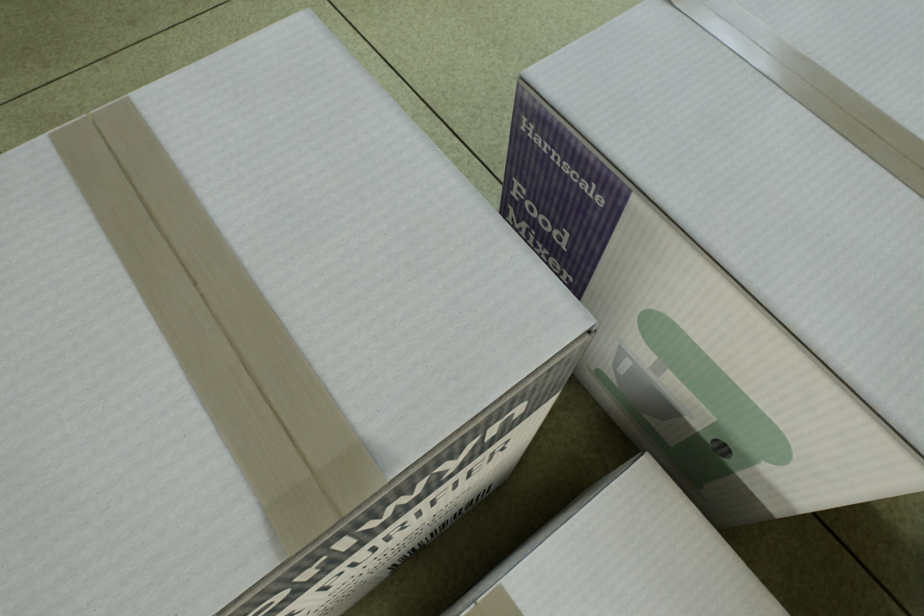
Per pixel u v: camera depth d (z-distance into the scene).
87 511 0.244
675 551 0.461
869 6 0.525
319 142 0.327
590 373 0.710
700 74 0.488
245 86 0.345
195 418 0.261
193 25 1.031
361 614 0.644
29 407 0.262
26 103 0.951
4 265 0.293
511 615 0.440
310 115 0.336
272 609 0.294
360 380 0.269
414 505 0.337
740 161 0.450
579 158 0.483
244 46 0.358
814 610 0.649
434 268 0.294
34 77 0.975
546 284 0.290
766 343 0.419
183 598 0.231
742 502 0.576
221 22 1.034
